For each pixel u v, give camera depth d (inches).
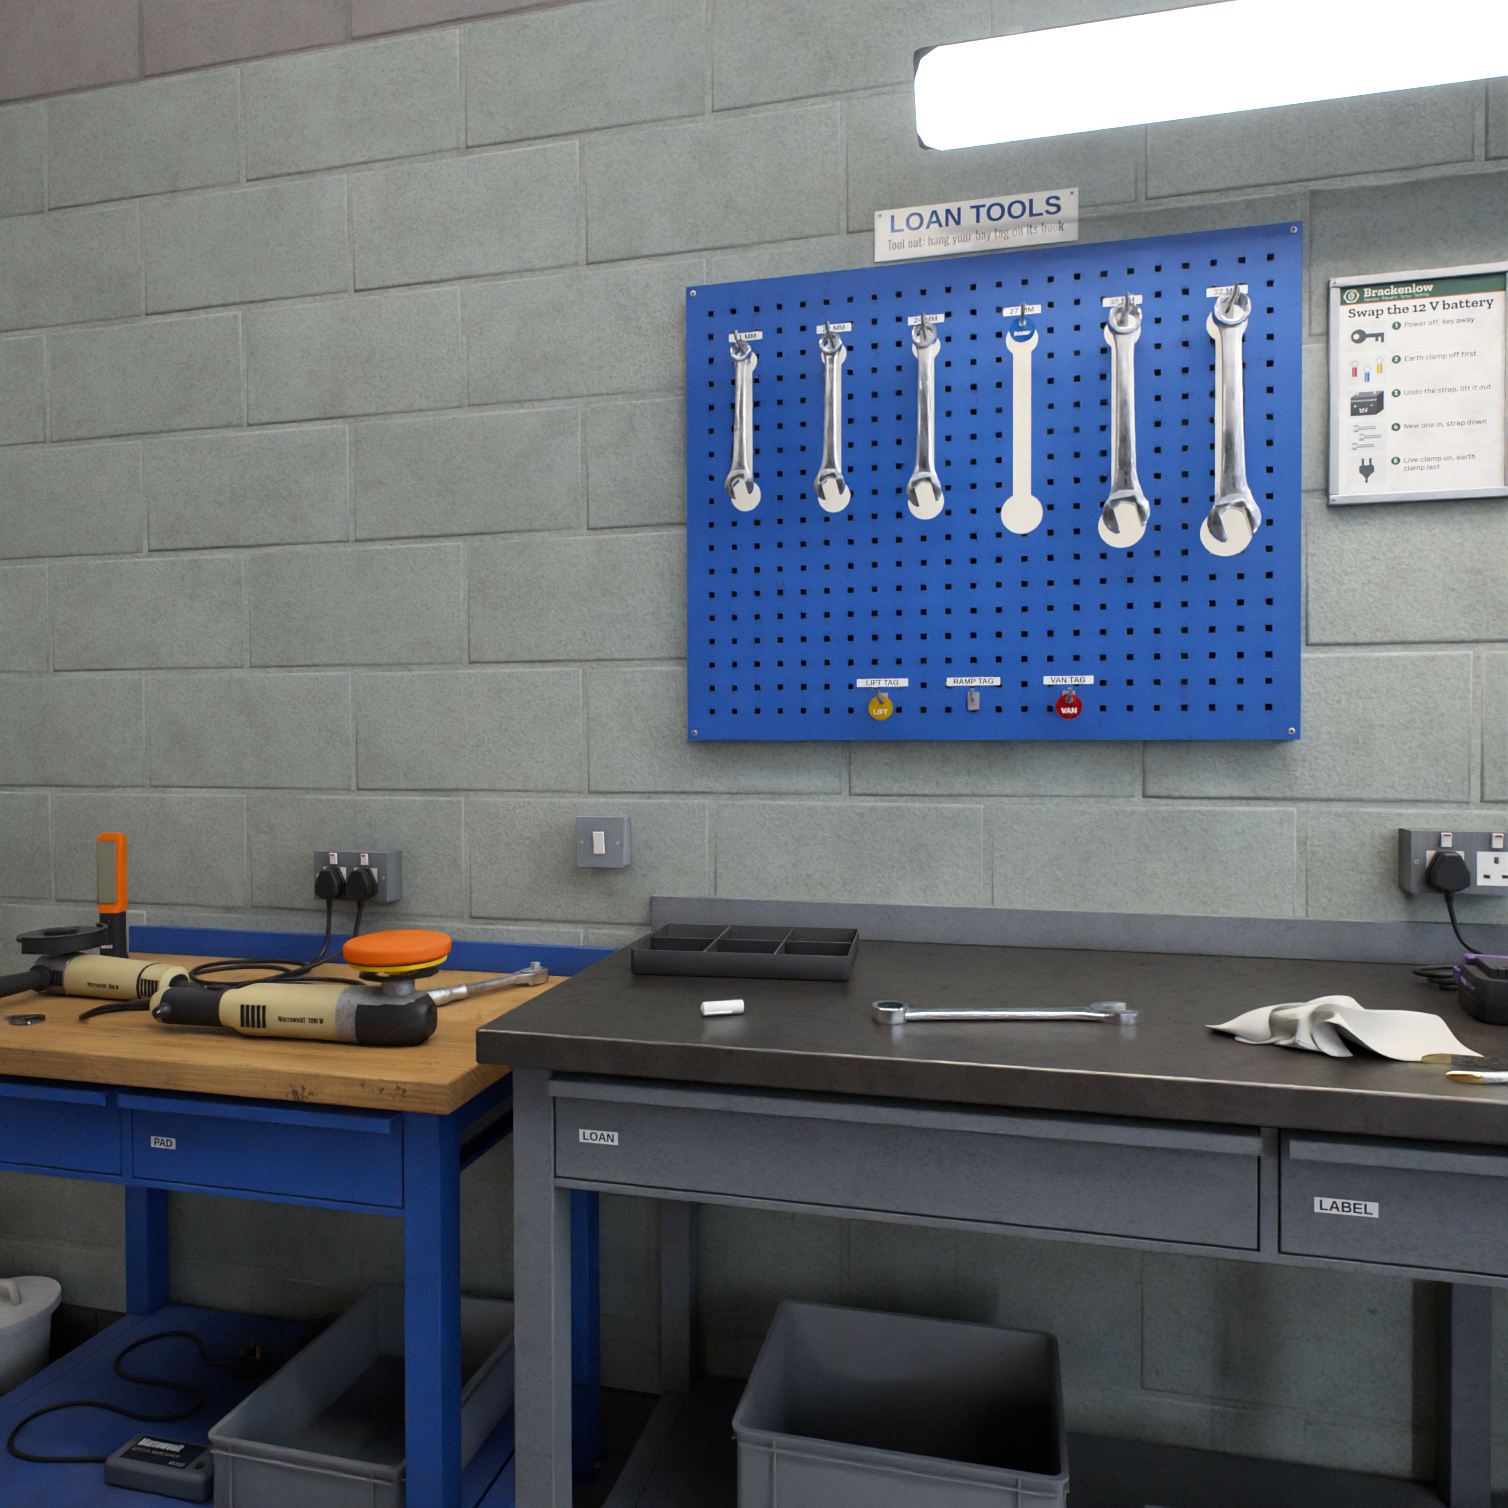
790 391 64.33
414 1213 49.25
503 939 70.70
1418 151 57.19
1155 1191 39.86
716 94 66.45
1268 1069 39.38
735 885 66.81
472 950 69.86
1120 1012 45.64
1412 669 57.57
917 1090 40.68
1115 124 56.31
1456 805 57.21
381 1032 52.41
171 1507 55.84
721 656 65.58
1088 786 61.67
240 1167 51.58
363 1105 48.48
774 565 64.71
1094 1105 39.13
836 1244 65.59
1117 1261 61.64
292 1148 50.86
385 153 72.02
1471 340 56.49
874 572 63.27
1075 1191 40.55
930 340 60.76
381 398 72.33
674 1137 44.38
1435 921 57.46
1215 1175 39.35
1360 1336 58.60
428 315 71.42
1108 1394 61.86
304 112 73.47
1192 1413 60.77
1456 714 57.09
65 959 63.26
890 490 62.97
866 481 63.30
